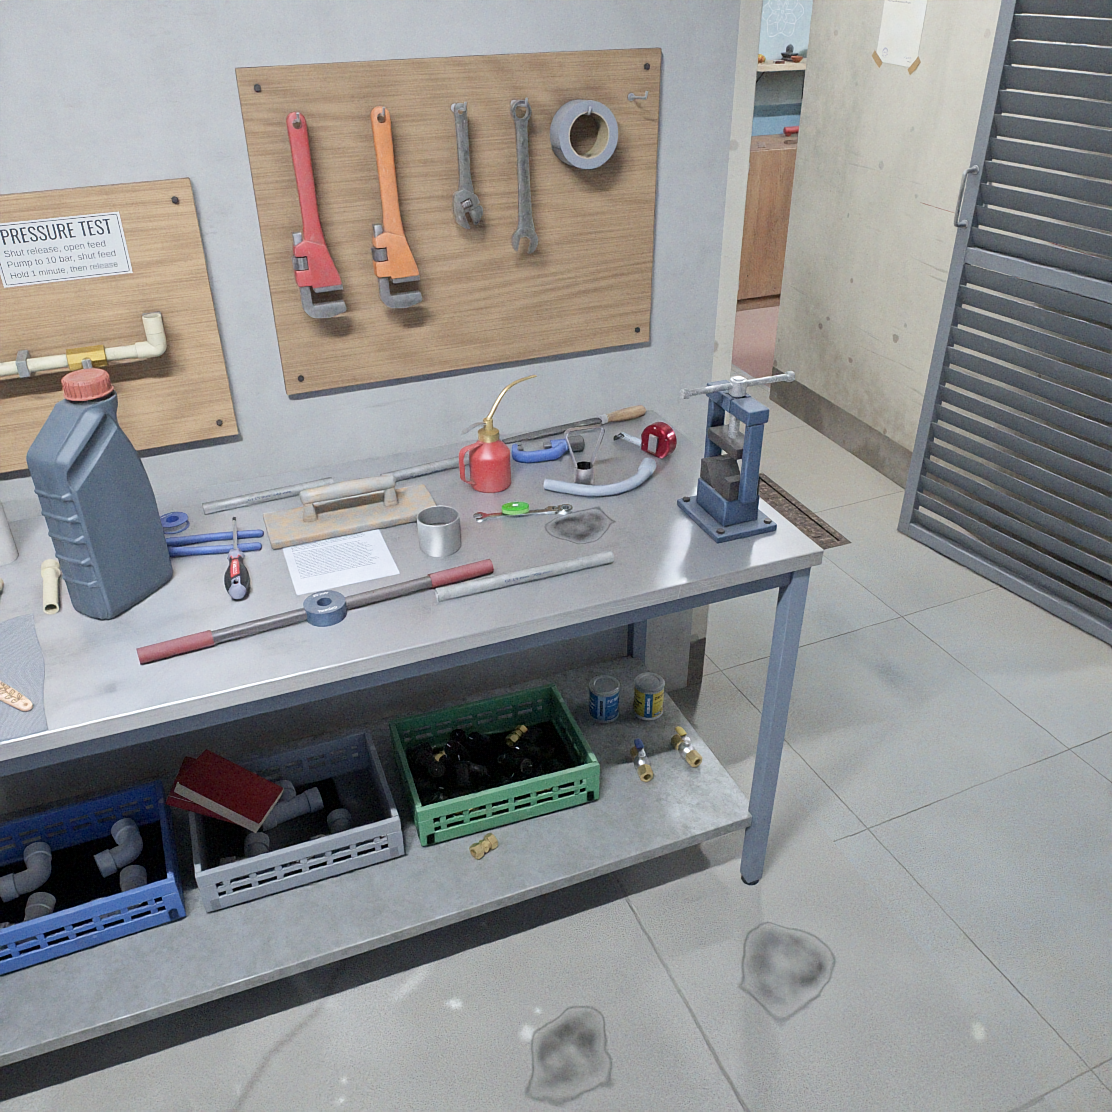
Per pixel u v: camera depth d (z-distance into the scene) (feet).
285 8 5.039
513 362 6.539
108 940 5.732
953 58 9.781
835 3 11.227
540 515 5.773
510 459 6.412
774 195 16.834
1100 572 9.129
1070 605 9.468
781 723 6.096
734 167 6.424
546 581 5.170
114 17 4.785
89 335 5.411
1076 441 8.887
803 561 5.394
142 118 5.048
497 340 6.354
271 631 4.813
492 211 5.920
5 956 5.635
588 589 5.101
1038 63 8.214
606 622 5.158
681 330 6.896
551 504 5.886
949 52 9.812
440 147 5.621
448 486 6.098
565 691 7.708
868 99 11.061
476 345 6.317
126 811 6.417
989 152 8.795
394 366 6.182
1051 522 9.380
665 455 6.347
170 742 7.026
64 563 4.753
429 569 5.282
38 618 4.926
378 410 6.353
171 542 5.473
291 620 4.817
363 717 7.567
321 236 5.466
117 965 5.631
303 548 5.476
